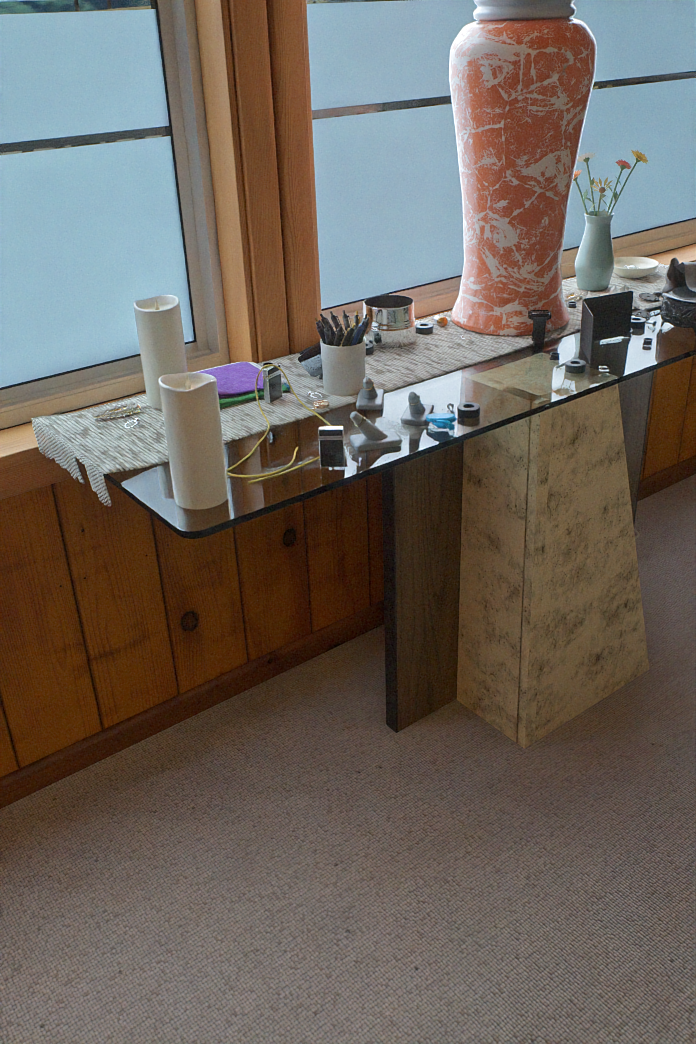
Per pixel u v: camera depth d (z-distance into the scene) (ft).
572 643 6.337
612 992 4.832
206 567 6.460
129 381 5.928
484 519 5.983
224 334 6.228
